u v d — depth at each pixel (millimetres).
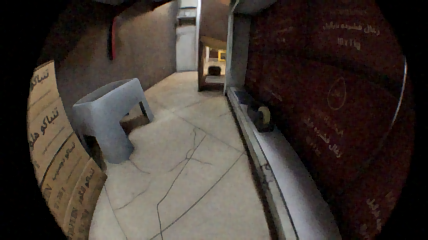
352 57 99
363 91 91
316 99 219
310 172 224
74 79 194
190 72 1818
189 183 277
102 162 259
